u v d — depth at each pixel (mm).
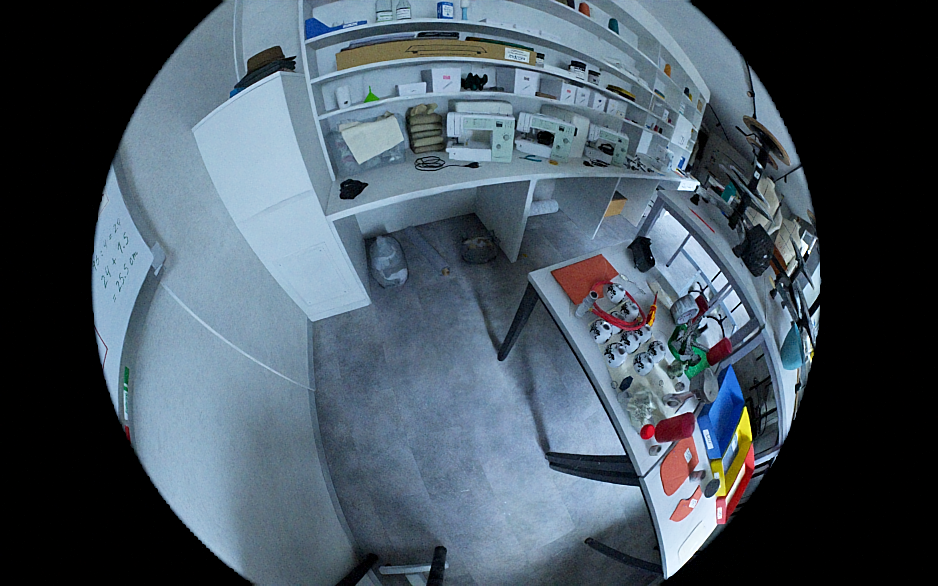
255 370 638
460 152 1150
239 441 364
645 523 385
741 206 369
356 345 1274
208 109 304
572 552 421
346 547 420
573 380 1120
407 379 1156
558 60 1052
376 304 1464
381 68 876
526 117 1156
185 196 323
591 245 1844
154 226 183
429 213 1937
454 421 1014
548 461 844
